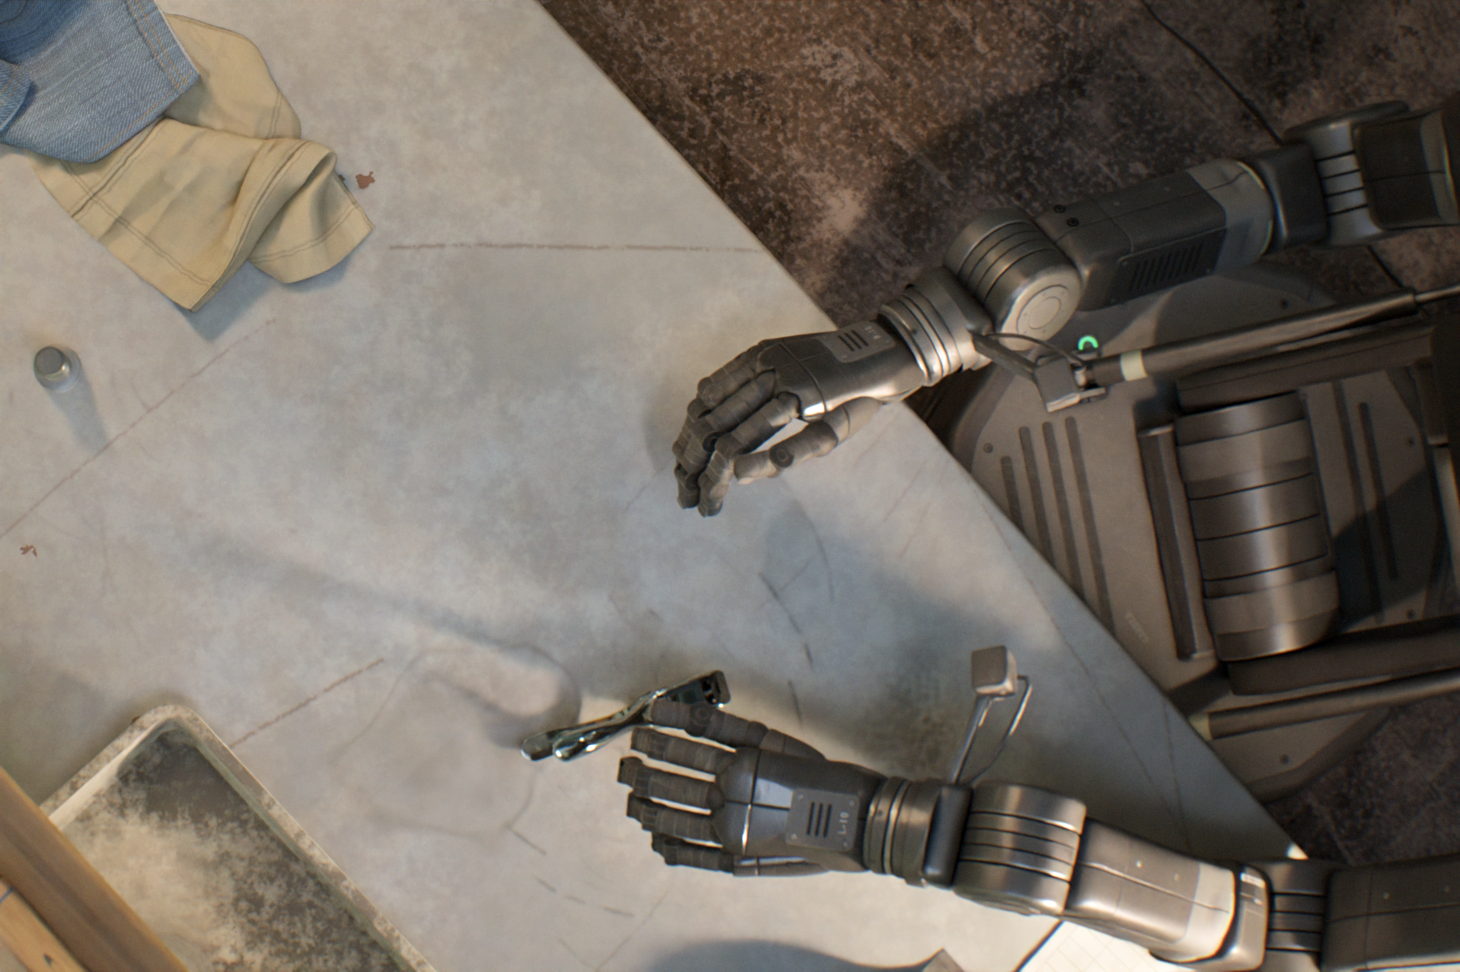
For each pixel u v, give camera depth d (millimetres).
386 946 1697
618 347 1756
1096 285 1658
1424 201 1581
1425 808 2503
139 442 1746
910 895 1711
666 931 1707
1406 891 1529
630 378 1754
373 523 1740
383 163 1770
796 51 2596
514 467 1746
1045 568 1739
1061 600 1736
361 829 1715
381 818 1716
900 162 2583
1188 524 2251
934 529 1742
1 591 1733
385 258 1763
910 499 1745
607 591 1736
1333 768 2508
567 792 1719
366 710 1725
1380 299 2120
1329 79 2598
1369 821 2502
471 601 1734
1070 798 1466
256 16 1782
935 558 1740
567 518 1742
